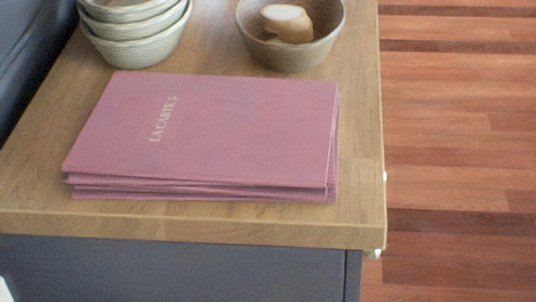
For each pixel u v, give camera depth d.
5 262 1.002
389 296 2.035
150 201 0.956
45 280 1.015
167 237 0.951
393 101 2.784
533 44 3.091
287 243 0.938
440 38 3.150
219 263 0.968
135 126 1.024
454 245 2.183
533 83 2.858
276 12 1.218
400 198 2.352
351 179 0.981
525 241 2.189
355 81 1.170
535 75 2.902
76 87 1.176
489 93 2.811
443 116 2.700
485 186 2.388
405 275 2.094
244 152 0.972
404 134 2.619
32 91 1.239
